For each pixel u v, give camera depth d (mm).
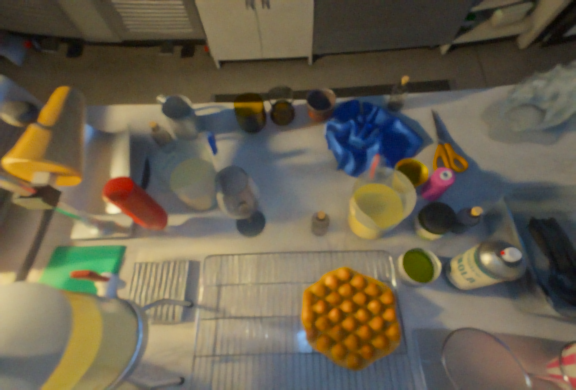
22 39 2282
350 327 618
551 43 2077
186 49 2278
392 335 610
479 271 567
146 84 2163
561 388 606
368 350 599
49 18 1903
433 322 661
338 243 734
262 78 2146
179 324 680
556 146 809
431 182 707
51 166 582
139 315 509
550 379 551
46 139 592
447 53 2149
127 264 738
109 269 728
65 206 634
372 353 598
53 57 2271
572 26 1947
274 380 632
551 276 672
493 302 673
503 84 2023
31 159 567
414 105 881
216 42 1987
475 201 761
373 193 688
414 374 627
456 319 662
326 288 651
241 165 830
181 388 635
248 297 695
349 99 901
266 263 723
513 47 2128
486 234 729
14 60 2204
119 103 2106
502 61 2092
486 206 755
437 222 667
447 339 570
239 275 715
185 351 660
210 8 1798
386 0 1780
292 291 695
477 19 2107
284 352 650
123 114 912
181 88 2139
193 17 1845
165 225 722
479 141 826
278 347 654
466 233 732
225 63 2213
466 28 2068
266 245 740
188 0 1761
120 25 1902
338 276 666
